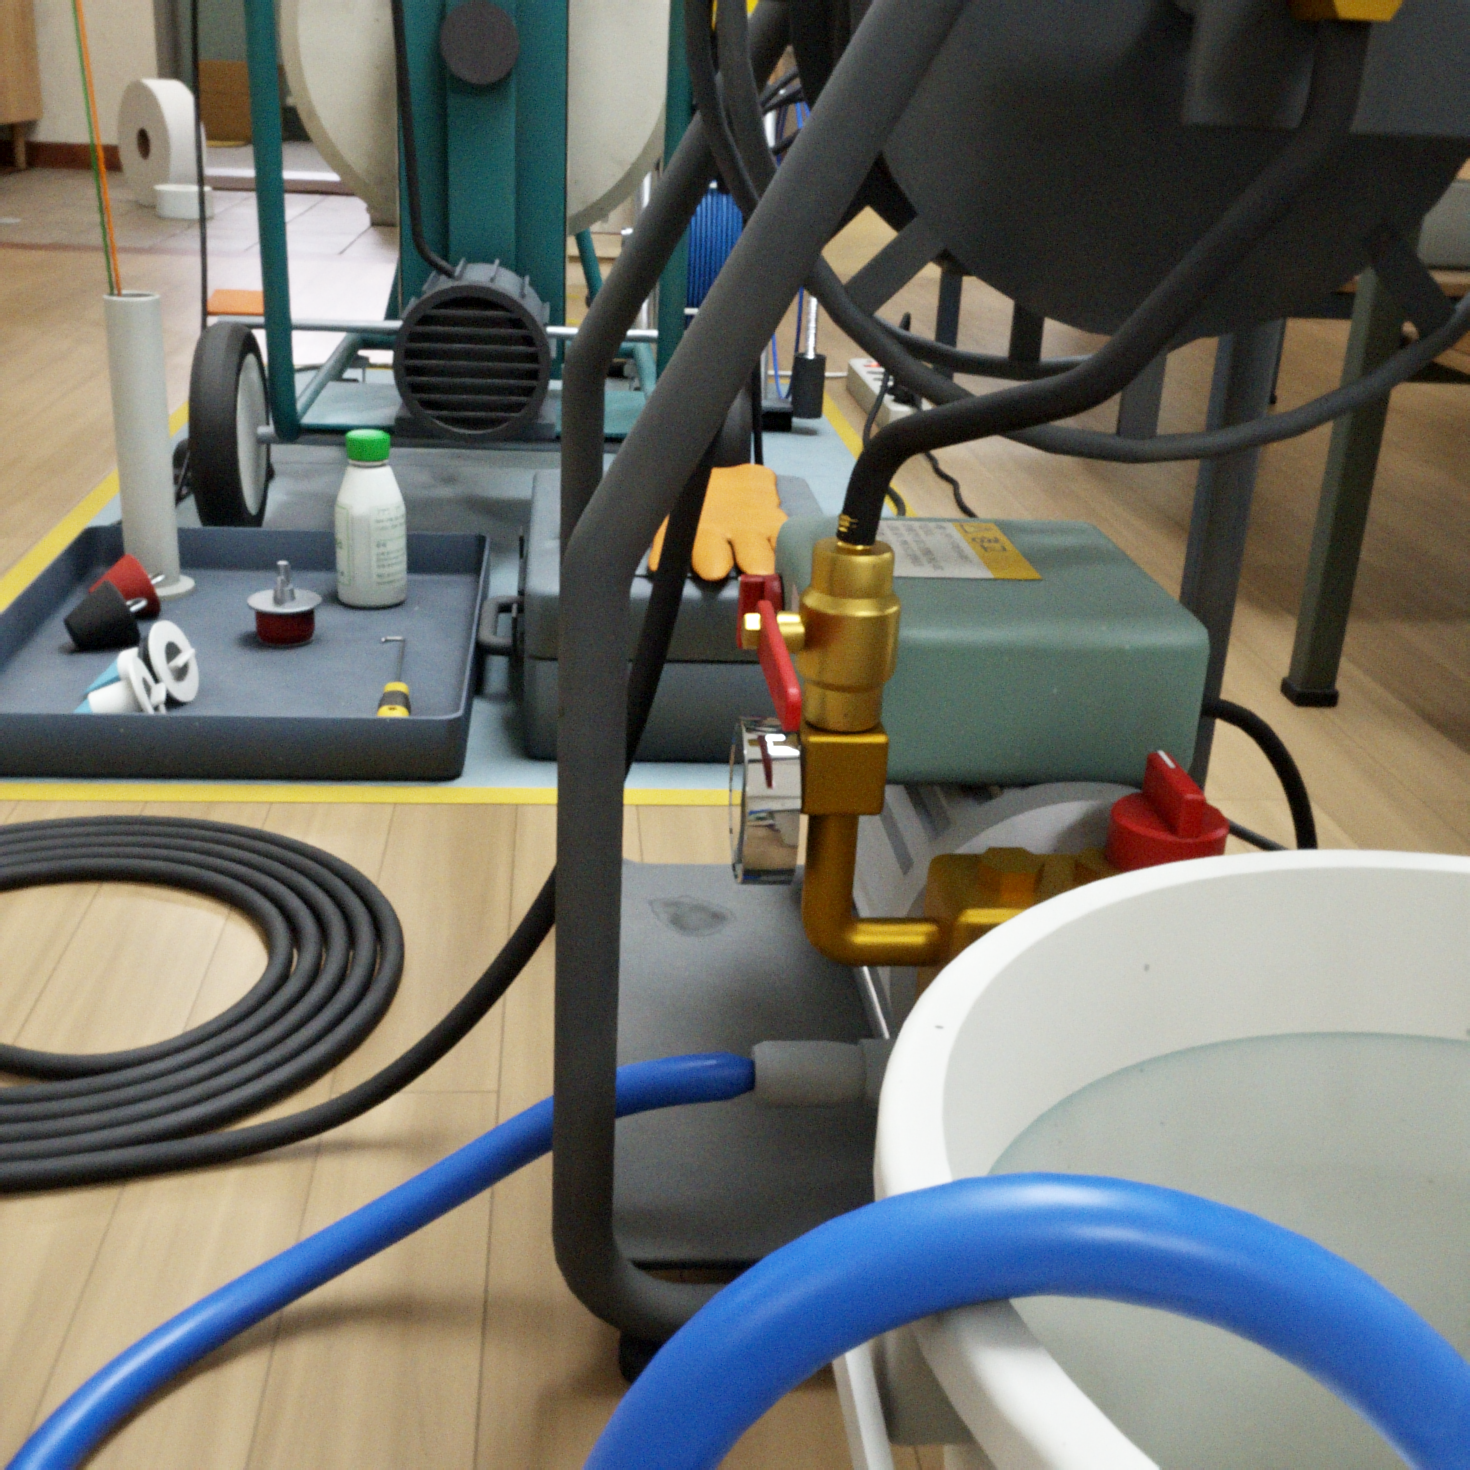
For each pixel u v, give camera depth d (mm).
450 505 1742
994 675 633
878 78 453
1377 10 431
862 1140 687
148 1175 708
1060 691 638
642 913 858
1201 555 884
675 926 847
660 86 1649
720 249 2106
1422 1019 419
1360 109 473
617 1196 646
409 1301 645
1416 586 1633
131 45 5259
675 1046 745
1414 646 1458
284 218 1439
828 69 693
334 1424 587
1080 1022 386
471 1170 626
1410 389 2689
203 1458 570
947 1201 253
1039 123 556
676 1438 257
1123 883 394
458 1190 627
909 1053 322
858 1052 627
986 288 3639
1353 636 1476
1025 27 545
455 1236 682
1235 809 1116
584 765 518
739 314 472
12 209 4187
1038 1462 234
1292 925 410
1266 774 1174
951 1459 308
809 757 568
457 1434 585
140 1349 590
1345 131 447
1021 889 598
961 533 737
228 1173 712
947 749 643
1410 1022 419
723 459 1496
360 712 1191
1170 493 1946
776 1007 780
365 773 1087
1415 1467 270
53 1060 761
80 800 1043
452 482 1832
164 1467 566
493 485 1829
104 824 994
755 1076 621
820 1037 758
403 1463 572
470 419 1473
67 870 939
